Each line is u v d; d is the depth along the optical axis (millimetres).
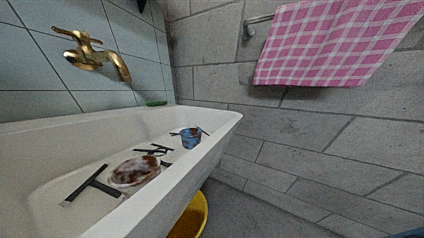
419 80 236
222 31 361
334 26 209
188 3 369
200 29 389
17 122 205
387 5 177
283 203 608
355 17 190
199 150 134
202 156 123
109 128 266
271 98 387
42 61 218
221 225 552
